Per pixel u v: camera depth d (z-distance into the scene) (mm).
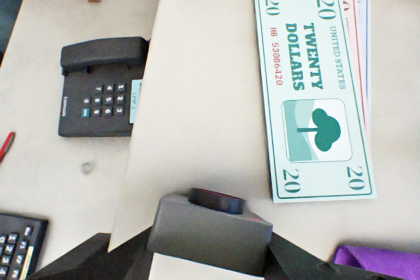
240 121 154
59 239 425
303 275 74
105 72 446
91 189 443
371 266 124
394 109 157
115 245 137
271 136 148
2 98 474
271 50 159
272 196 145
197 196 112
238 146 150
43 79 483
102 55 407
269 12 165
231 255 97
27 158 452
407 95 160
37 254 412
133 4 522
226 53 163
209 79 159
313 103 152
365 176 144
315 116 151
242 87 158
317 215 143
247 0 171
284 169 144
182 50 163
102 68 449
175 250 97
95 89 438
